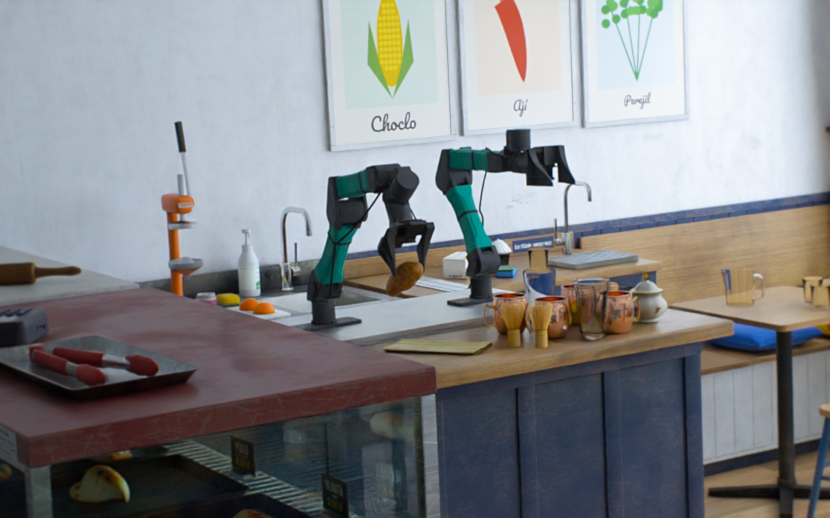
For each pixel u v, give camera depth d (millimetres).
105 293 2820
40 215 5588
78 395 2005
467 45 6400
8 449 1894
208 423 1954
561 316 4210
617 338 4209
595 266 6221
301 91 6058
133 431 1905
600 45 6735
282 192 6055
